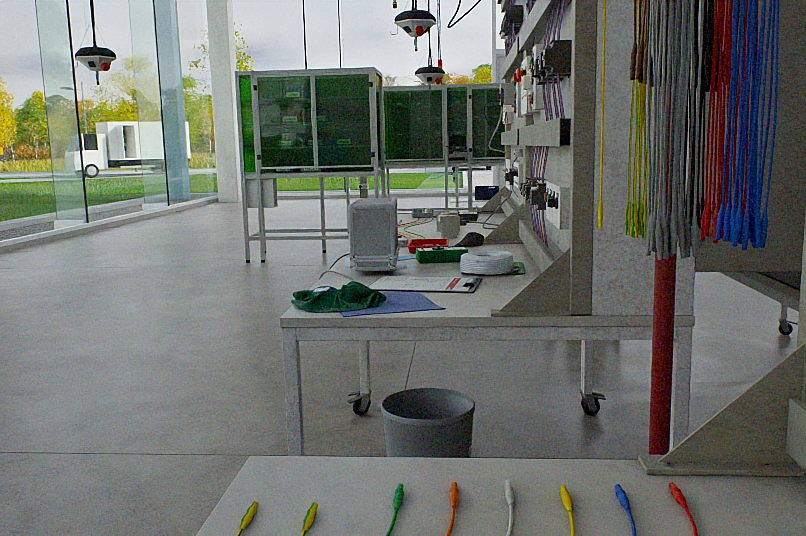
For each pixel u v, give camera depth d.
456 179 11.963
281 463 0.975
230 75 15.771
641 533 0.781
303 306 1.874
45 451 2.898
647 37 1.093
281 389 3.575
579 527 0.796
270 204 7.482
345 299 1.913
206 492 2.520
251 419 3.189
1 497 2.519
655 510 0.829
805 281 0.893
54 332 4.815
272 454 2.820
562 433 2.956
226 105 15.878
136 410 3.332
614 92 1.664
